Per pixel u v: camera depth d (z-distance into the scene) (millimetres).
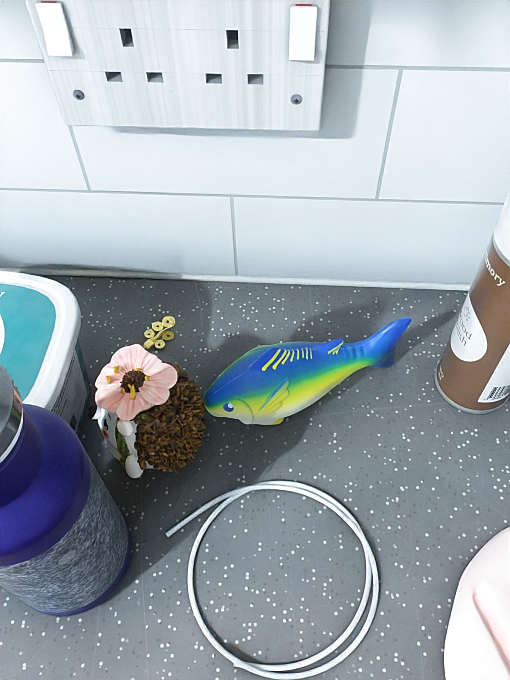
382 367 462
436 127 389
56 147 421
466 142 397
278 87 344
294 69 335
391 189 432
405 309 499
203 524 408
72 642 371
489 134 391
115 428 383
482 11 329
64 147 421
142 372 378
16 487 261
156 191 448
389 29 340
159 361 382
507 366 396
